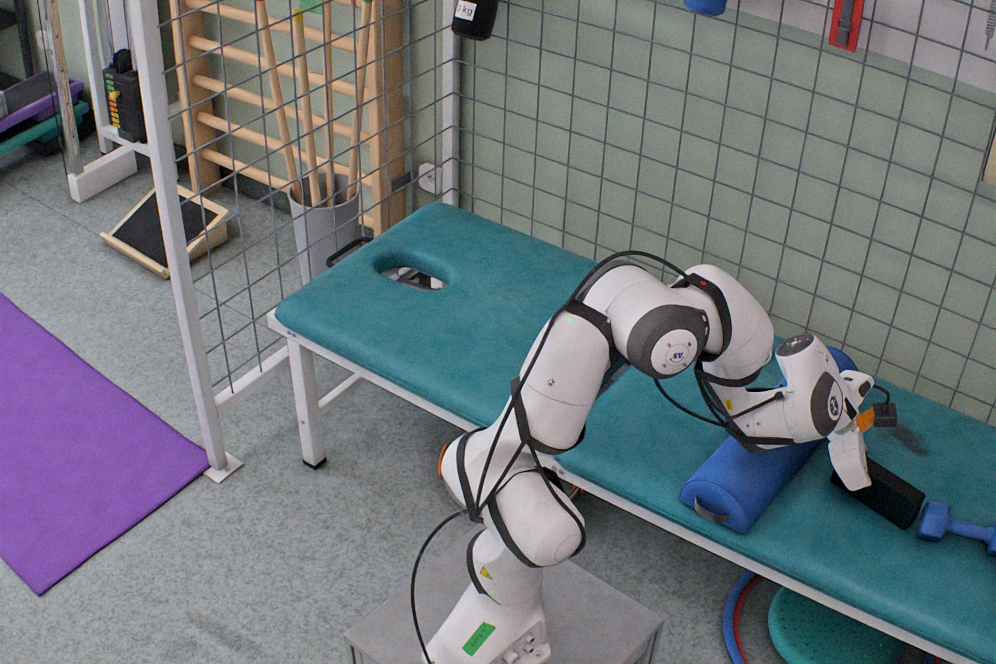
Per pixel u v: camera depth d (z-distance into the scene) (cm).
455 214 257.4
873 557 172.7
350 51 282.3
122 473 248.3
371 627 171.2
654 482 187.5
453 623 163.3
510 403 136.7
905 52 202.7
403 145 298.4
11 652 201.9
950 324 227.9
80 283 313.5
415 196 310.1
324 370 285.0
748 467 178.8
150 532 234.4
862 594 168.2
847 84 214.5
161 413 267.8
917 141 211.2
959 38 193.8
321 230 277.5
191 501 243.4
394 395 278.0
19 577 219.1
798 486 186.4
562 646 169.8
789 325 255.4
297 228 280.8
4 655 200.9
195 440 260.4
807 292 242.9
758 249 249.8
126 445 256.3
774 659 213.0
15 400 267.1
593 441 195.1
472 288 232.6
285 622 216.7
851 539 176.2
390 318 222.4
